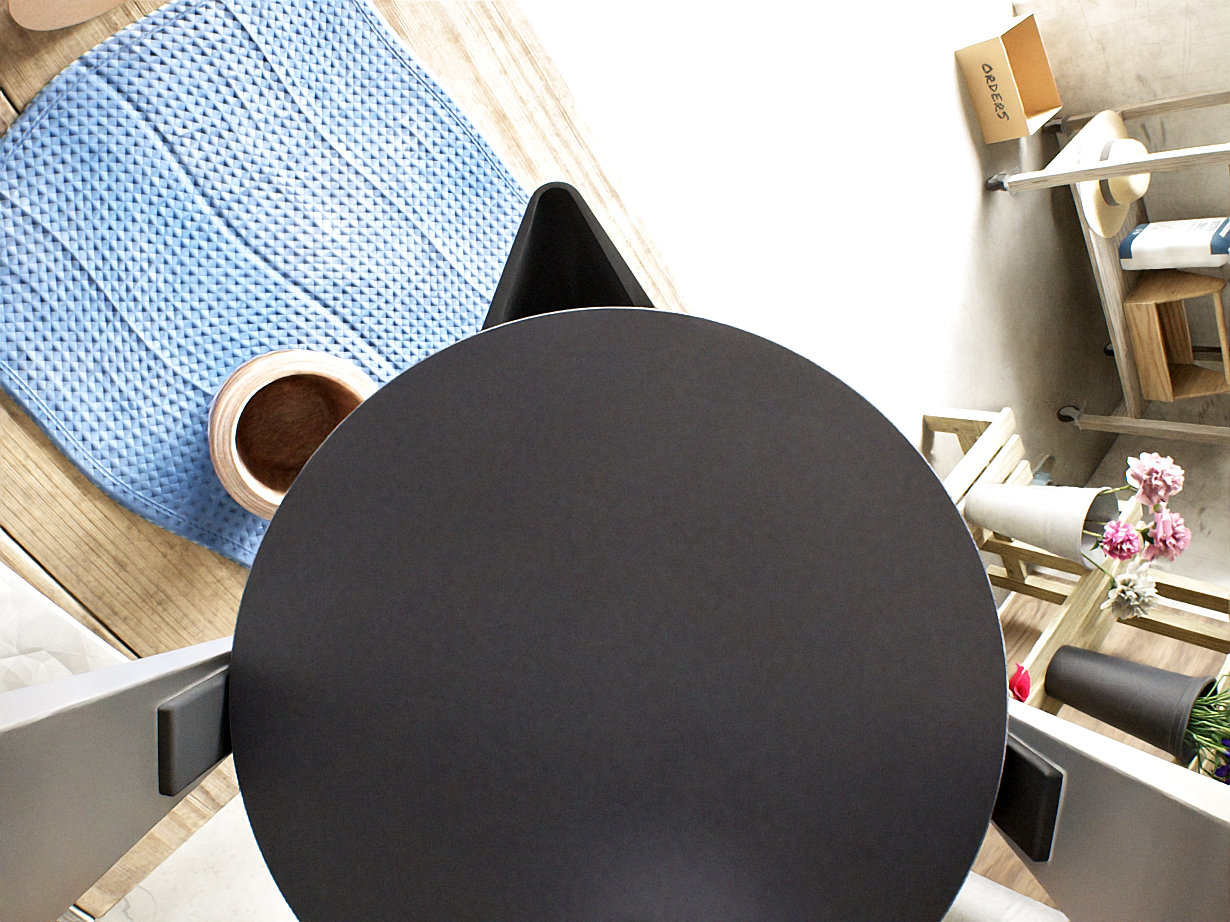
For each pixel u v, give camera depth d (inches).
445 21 16.48
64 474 13.93
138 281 14.10
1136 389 87.12
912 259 77.77
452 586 3.07
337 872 2.85
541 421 3.23
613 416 3.21
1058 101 79.61
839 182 70.80
